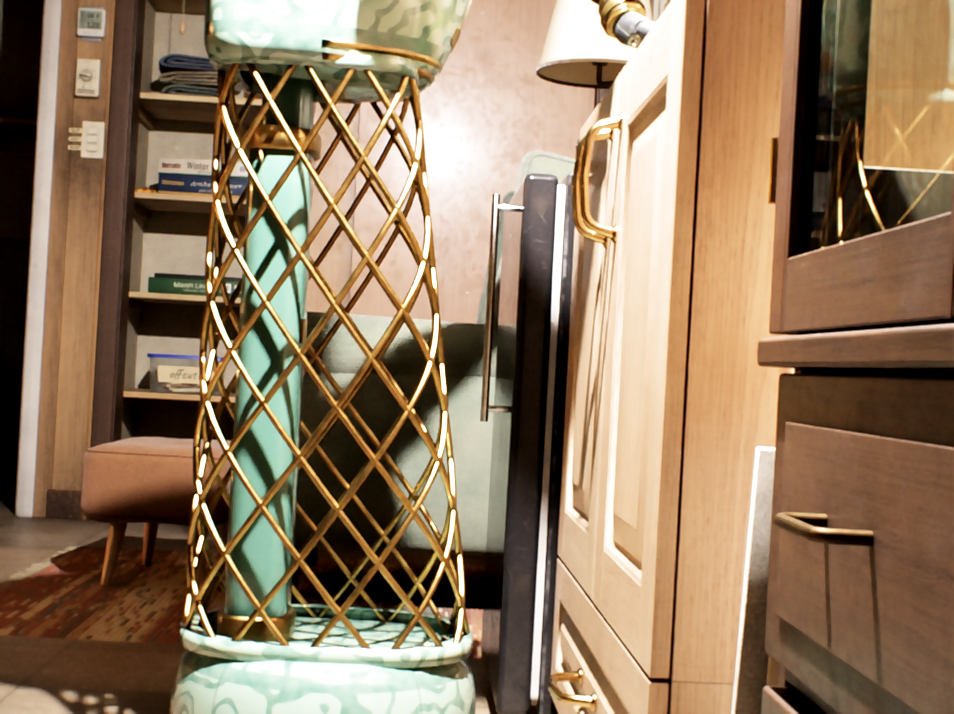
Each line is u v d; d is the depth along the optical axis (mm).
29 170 5730
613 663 1442
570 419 1959
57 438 4424
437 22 1773
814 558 917
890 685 763
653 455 1271
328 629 1688
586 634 1664
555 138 4514
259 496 1773
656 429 1263
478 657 2644
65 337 4427
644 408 1347
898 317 780
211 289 1742
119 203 4421
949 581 689
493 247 2087
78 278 4429
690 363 1233
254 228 1778
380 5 1728
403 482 1961
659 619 1232
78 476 4426
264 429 1774
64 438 4425
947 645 687
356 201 1950
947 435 709
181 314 5216
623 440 1463
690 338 1233
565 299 2052
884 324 808
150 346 5210
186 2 5044
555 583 2049
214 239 1805
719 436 1233
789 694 1018
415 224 4495
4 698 2147
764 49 1237
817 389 942
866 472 822
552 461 2054
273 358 1775
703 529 1232
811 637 915
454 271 4499
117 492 3130
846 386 879
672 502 1233
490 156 4506
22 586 3117
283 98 1788
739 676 1136
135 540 4001
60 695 2185
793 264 1005
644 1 2930
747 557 1125
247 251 1785
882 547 788
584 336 1852
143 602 3005
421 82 1813
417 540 2973
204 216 5221
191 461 3126
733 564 1233
